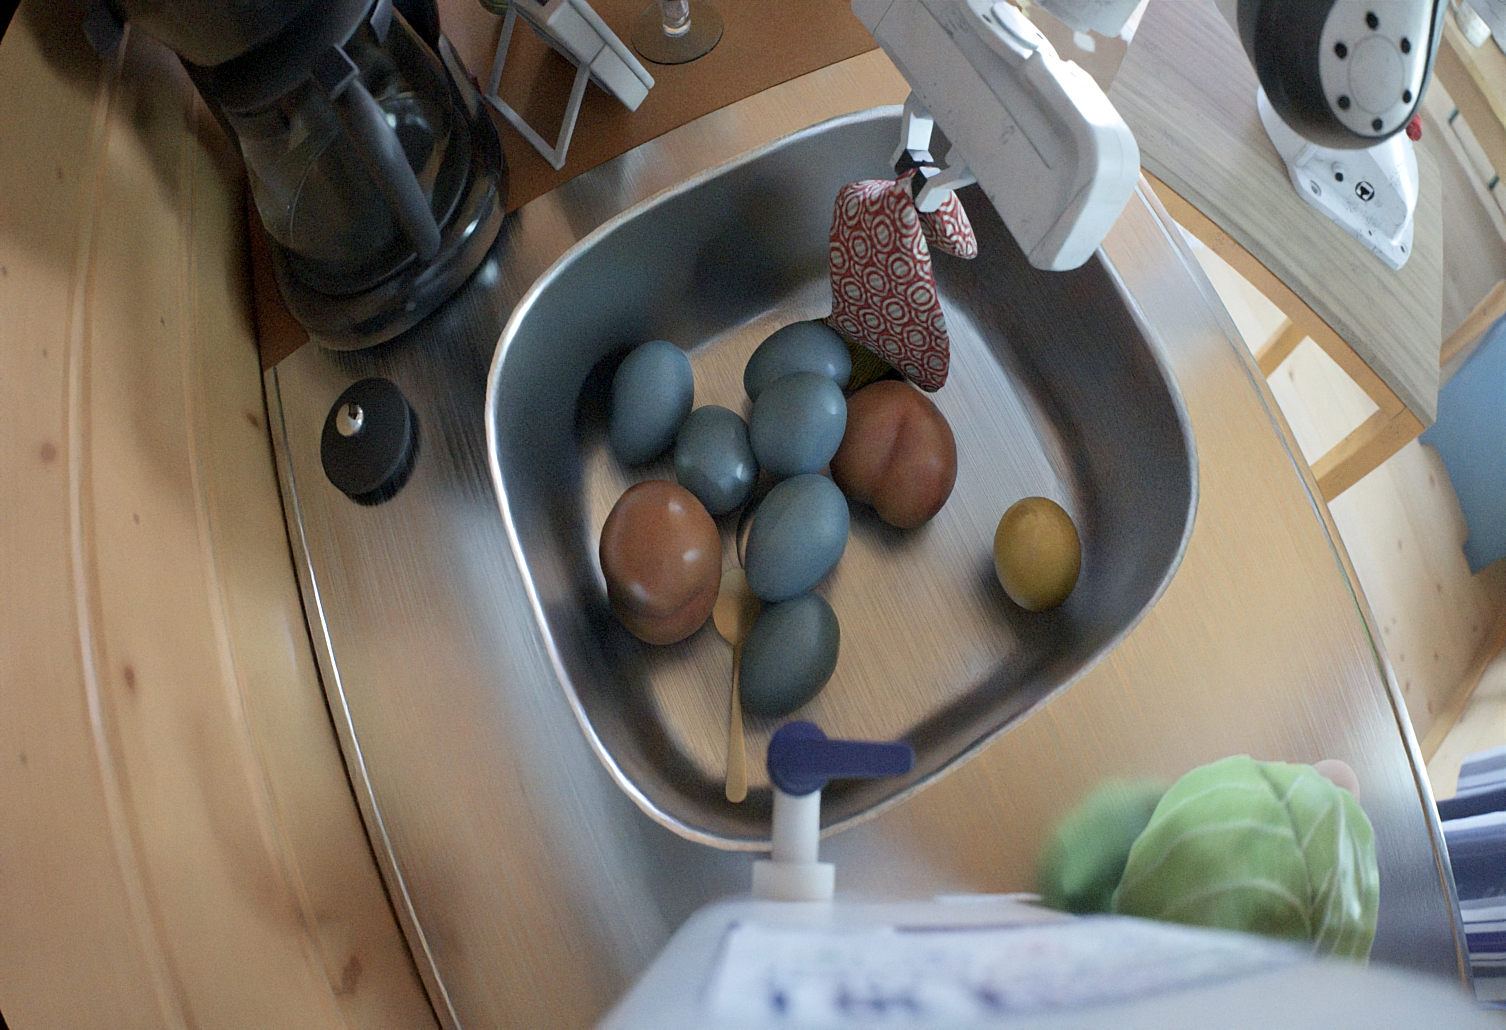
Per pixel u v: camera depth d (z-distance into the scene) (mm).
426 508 425
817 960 157
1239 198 605
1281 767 303
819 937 192
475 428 438
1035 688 450
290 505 422
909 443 521
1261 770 307
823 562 504
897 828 386
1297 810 278
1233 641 412
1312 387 1475
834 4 531
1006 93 370
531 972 363
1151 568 454
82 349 232
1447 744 1172
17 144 180
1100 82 1669
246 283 459
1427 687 1296
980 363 618
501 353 452
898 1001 118
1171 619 415
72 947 131
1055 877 379
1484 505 1272
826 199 560
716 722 545
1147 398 482
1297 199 611
